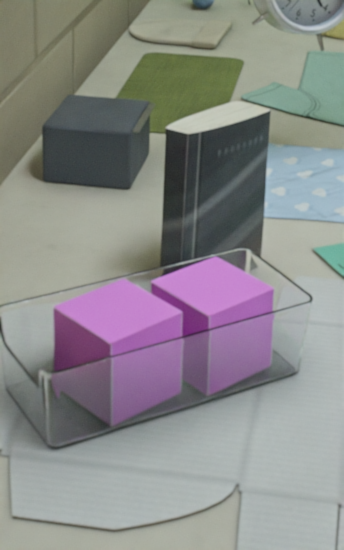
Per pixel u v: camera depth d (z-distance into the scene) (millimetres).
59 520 836
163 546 819
